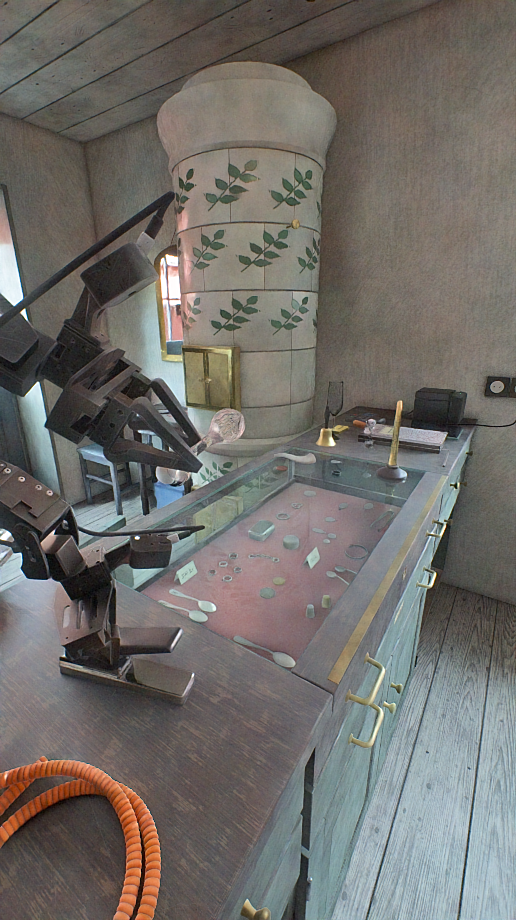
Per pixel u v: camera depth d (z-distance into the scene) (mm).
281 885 489
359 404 2077
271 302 1547
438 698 1466
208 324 1607
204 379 1683
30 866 339
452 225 1639
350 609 631
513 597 1922
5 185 2283
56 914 311
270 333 1585
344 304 1974
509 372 1674
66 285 2691
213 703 480
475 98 1489
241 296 1530
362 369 2016
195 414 1814
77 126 2385
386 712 1020
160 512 954
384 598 658
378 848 1055
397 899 963
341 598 656
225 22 1557
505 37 1400
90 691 498
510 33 1391
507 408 1714
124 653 478
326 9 1497
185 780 401
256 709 472
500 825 1100
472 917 932
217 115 1334
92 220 2763
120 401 287
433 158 1611
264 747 431
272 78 1347
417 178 1660
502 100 1450
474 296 1666
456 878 998
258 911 384
